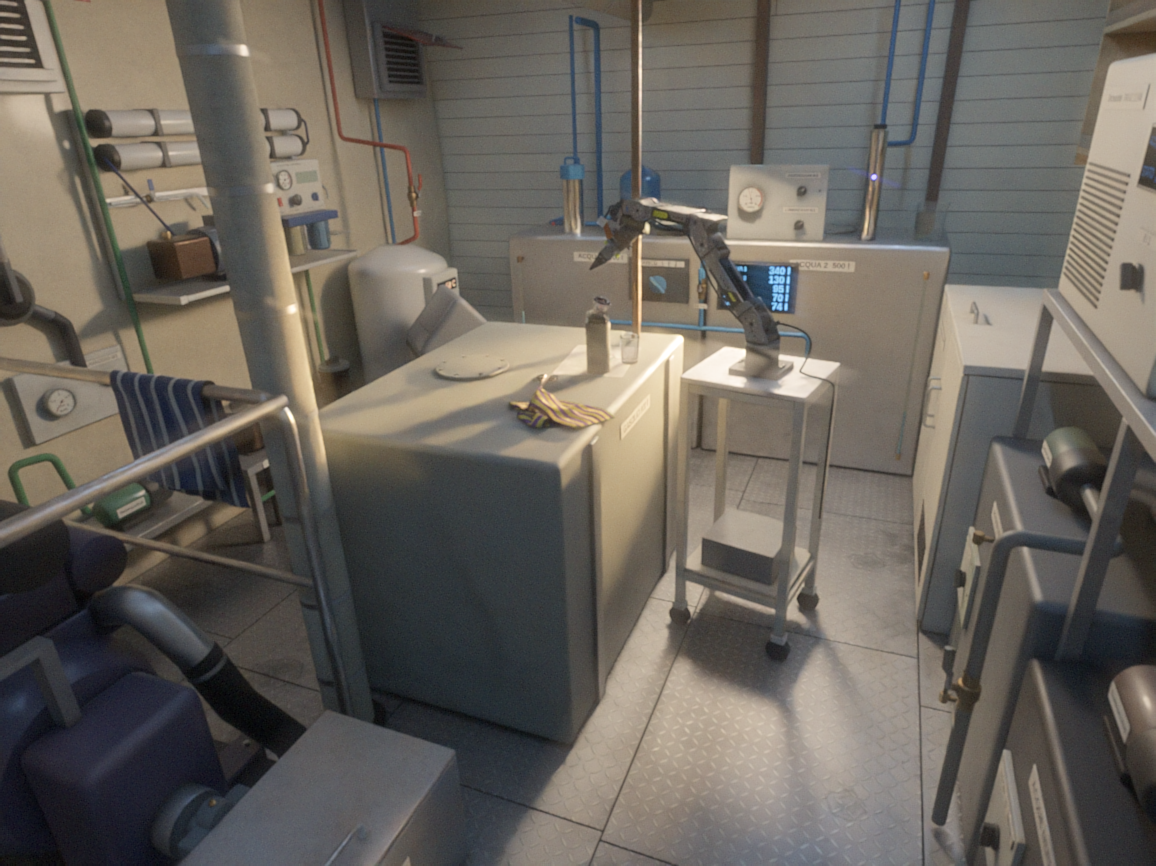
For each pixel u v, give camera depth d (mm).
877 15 3220
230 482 1682
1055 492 1566
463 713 2033
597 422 1817
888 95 3151
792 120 3544
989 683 1578
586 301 3516
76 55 2310
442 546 1814
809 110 3499
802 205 3044
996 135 3274
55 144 2285
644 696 2088
